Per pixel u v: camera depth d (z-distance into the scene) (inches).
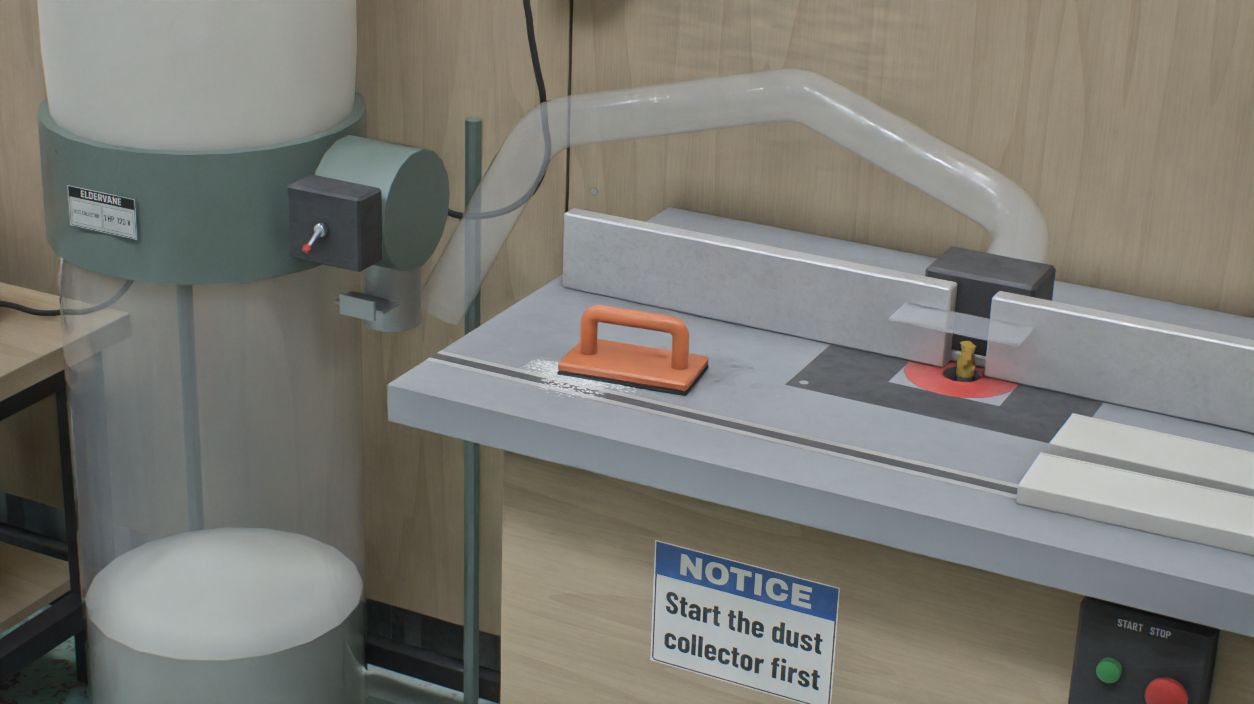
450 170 113.40
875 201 102.79
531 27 102.62
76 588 126.92
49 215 103.50
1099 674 76.58
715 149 105.80
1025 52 96.99
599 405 85.00
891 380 88.21
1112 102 95.92
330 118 102.02
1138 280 98.09
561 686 90.35
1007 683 80.44
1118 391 86.32
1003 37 97.23
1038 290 88.10
